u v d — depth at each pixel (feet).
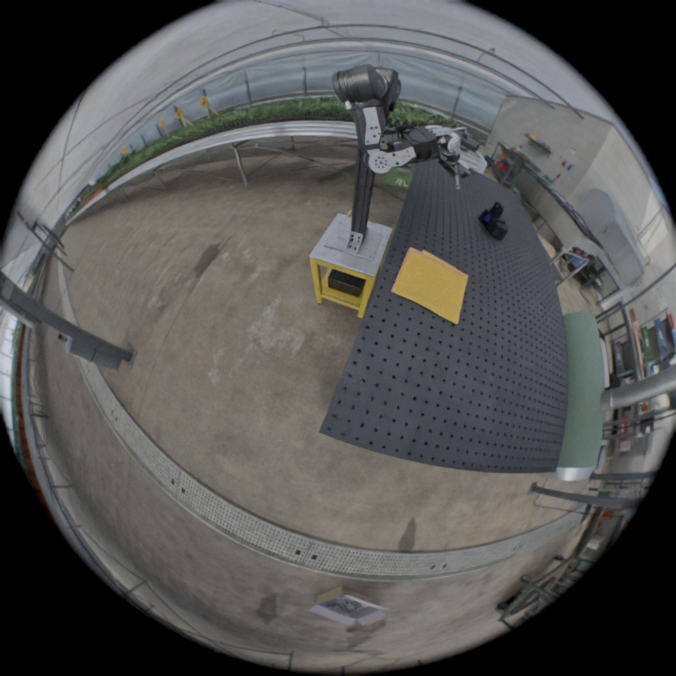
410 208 1.778
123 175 4.644
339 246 2.890
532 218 6.997
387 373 1.146
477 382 1.122
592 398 1.350
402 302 1.331
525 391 1.080
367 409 1.065
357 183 1.972
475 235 1.695
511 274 1.520
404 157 1.157
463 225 1.743
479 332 1.262
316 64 8.357
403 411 1.061
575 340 2.042
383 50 5.117
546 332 1.283
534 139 4.302
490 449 0.936
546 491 1.872
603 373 1.381
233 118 3.232
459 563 1.772
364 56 6.820
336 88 0.688
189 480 2.866
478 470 0.884
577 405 1.582
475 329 1.270
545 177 4.757
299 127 3.357
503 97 5.395
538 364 1.162
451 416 1.042
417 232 1.625
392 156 1.156
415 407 1.069
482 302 1.364
